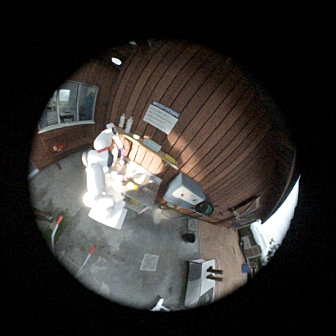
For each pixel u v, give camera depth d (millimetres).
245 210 1103
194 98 405
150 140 738
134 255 641
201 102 412
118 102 512
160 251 881
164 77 299
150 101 505
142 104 535
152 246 907
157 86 380
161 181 1177
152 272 489
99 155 273
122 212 1102
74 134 727
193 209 1592
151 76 296
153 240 1012
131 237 865
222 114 412
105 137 288
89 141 1163
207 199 1253
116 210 589
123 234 831
